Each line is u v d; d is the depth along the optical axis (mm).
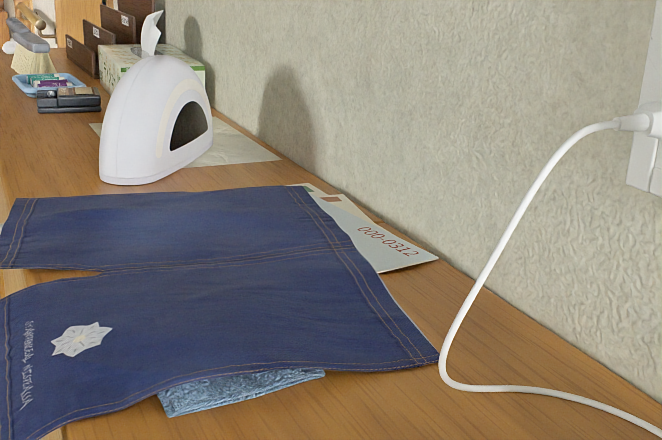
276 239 620
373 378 439
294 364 424
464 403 418
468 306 375
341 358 444
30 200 698
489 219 556
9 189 735
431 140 614
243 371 411
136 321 466
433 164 615
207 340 438
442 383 437
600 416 412
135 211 656
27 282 568
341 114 755
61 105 1051
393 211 682
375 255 602
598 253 462
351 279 552
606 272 458
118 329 458
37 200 699
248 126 1006
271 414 401
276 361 423
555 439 391
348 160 752
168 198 717
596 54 446
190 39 1209
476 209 569
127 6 1467
